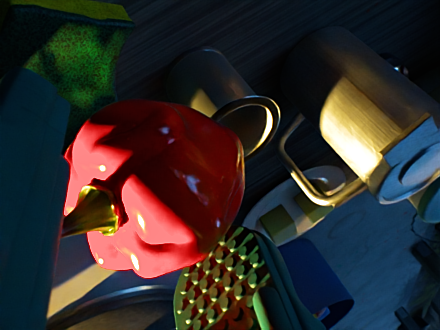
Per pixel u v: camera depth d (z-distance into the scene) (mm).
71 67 243
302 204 513
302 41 346
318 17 340
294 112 413
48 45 227
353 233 3100
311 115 341
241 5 299
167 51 297
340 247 3183
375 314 5647
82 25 228
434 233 4139
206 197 81
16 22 212
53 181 55
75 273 300
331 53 329
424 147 283
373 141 291
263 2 306
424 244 4071
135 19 270
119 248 87
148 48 289
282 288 88
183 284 107
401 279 4891
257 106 302
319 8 334
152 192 77
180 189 78
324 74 325
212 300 97
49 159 58
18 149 53
